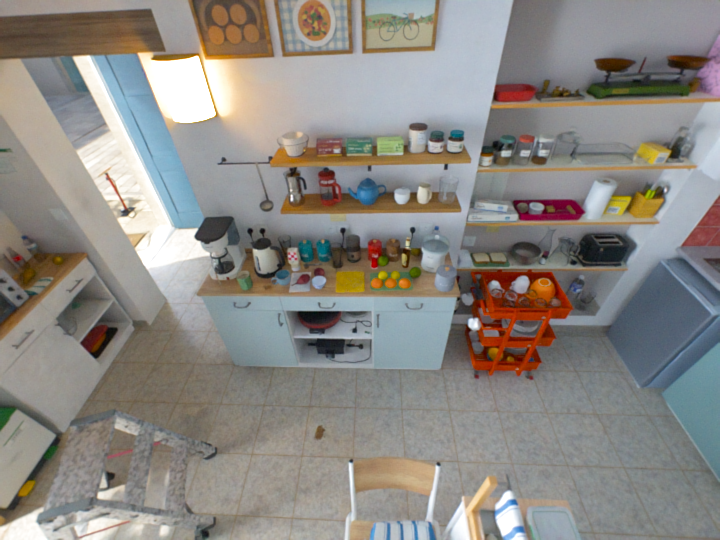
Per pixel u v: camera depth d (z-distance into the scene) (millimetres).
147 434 1808
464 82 1641
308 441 2255
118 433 2351
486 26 1491
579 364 2599
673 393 2224
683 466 2051
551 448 2159
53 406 2239
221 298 2109
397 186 2029
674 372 2269
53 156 2157
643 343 2376
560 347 2720
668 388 2262
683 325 2068
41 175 2097
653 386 2395
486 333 2335
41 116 2079
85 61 3121
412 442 2222
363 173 1984
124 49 1618
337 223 2229
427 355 2410
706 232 2129
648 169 2067
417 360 2458
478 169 1921
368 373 2619
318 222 2231
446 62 1589
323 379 2596
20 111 1956
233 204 2170
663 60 1692
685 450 2117
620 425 2247
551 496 1965
